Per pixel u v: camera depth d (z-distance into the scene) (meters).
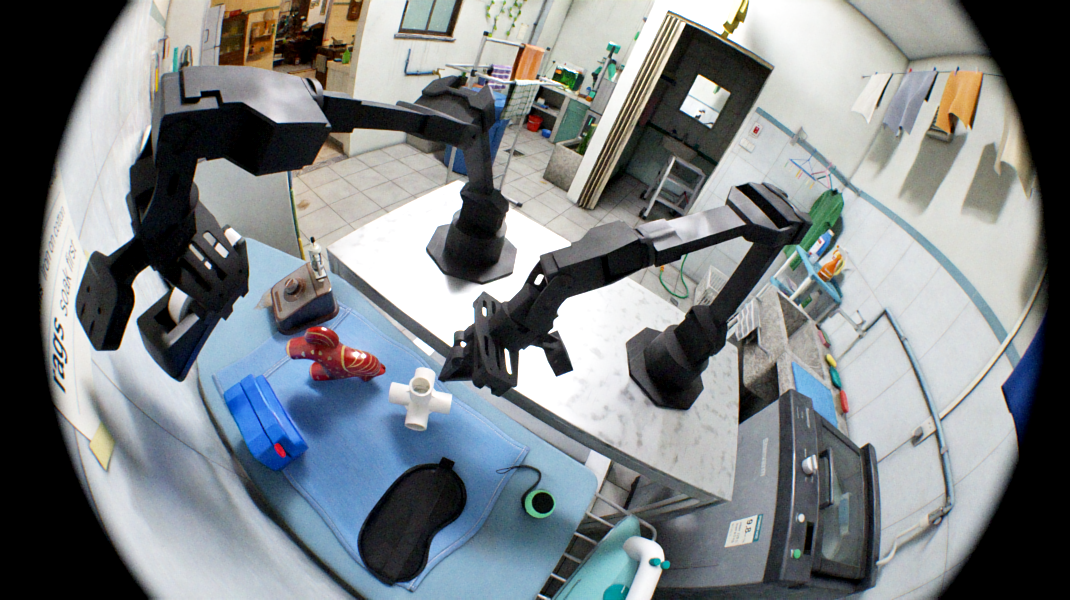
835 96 1.378
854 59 1.095
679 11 1.671
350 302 0.527
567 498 0.417
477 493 0.381
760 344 1.159
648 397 0.588
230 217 0.499
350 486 0.318
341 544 0.255
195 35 0.642
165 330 0.132
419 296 0.575
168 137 0.055
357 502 0.307
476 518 0.353
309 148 0.145
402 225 0.697
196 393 0.279
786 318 1.456
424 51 2.247
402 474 0.359
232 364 0.337
